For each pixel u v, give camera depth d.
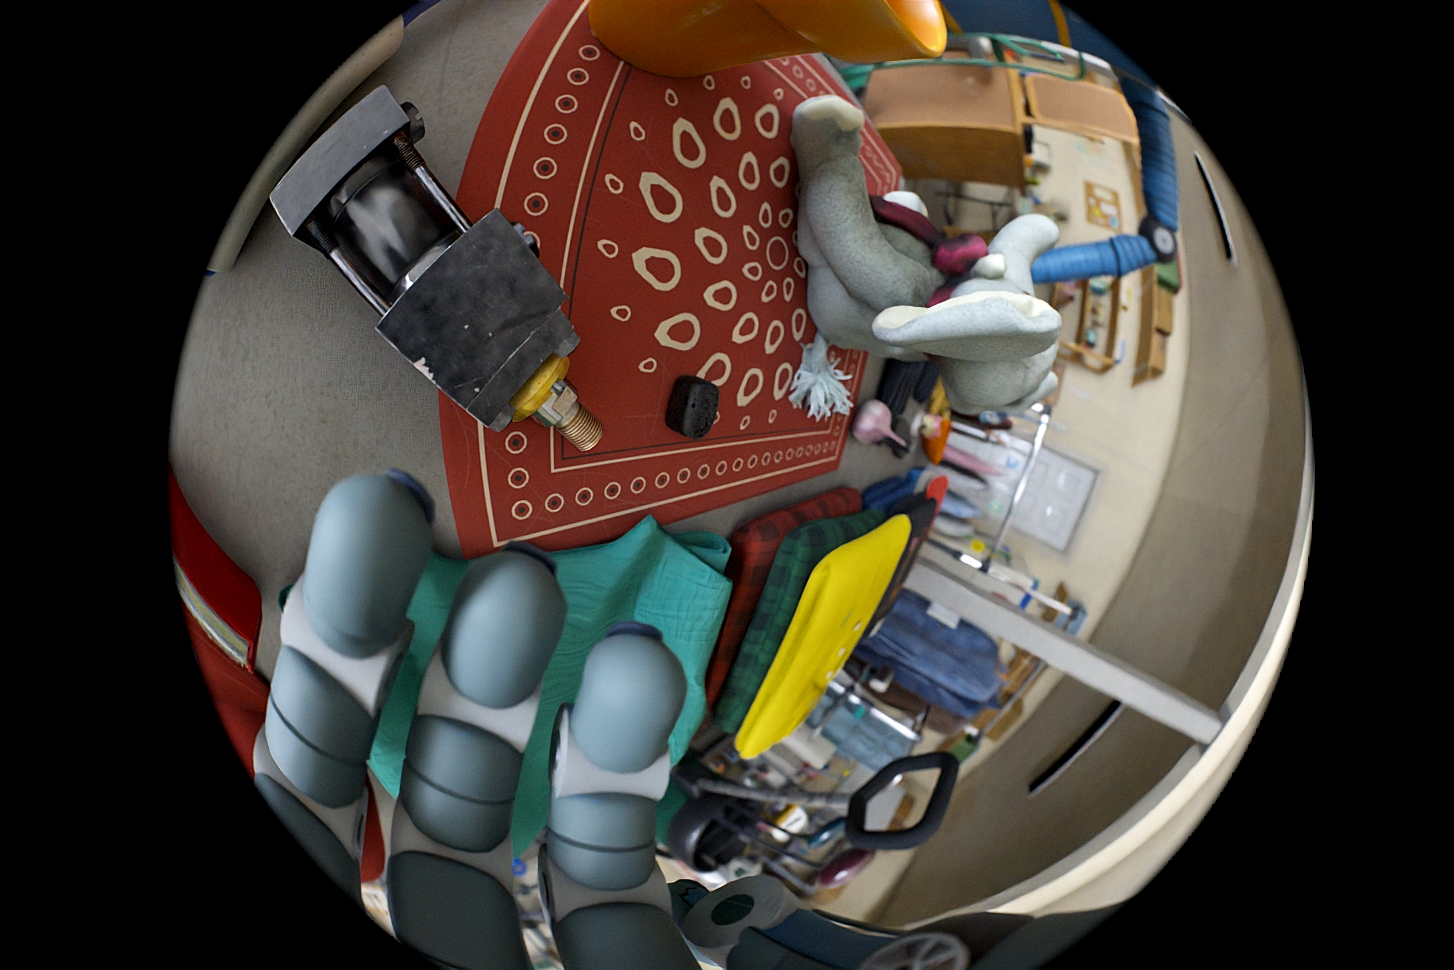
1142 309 1.411
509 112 0.067
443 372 0.075
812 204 0.161
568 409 0.125
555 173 0.098
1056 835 0.691
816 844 0.335
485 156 0.073
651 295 0.162
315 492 0.069
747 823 0.537
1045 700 2.121
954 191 2.323
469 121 0.058
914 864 1.823
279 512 0.054
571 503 0.175
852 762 3.340
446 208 0.056
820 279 0.221
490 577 0.050
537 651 0.053
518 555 0.059
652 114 0.108
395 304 0.056
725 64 0.085
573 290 0.132
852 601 0.266
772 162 0.171
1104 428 1.924
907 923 0.951
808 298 0.249
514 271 0.079
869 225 0.163
